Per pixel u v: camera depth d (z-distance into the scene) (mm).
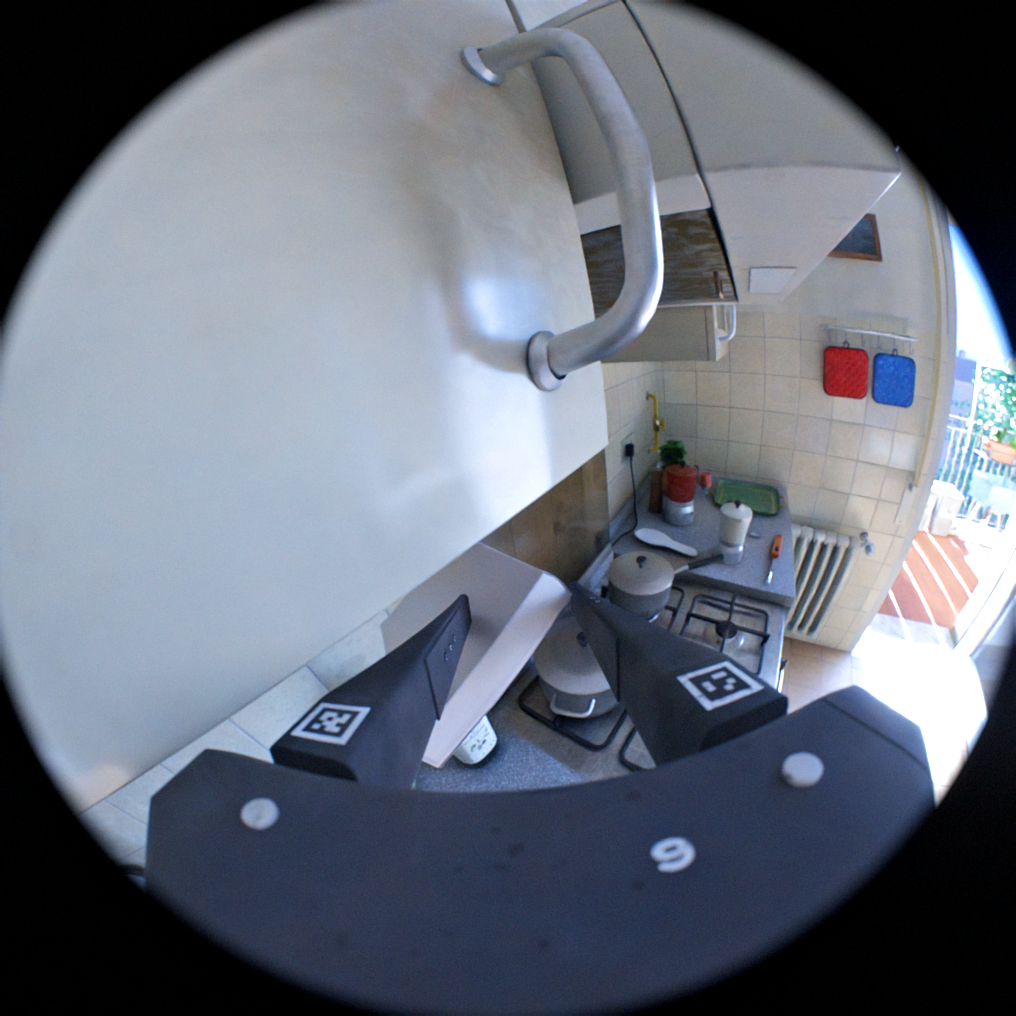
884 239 335
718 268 230
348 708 58
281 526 50
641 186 51
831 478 873
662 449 1133
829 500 905
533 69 64
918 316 369
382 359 60
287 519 51
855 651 929
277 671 51
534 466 105
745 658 529
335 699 61
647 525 1037
